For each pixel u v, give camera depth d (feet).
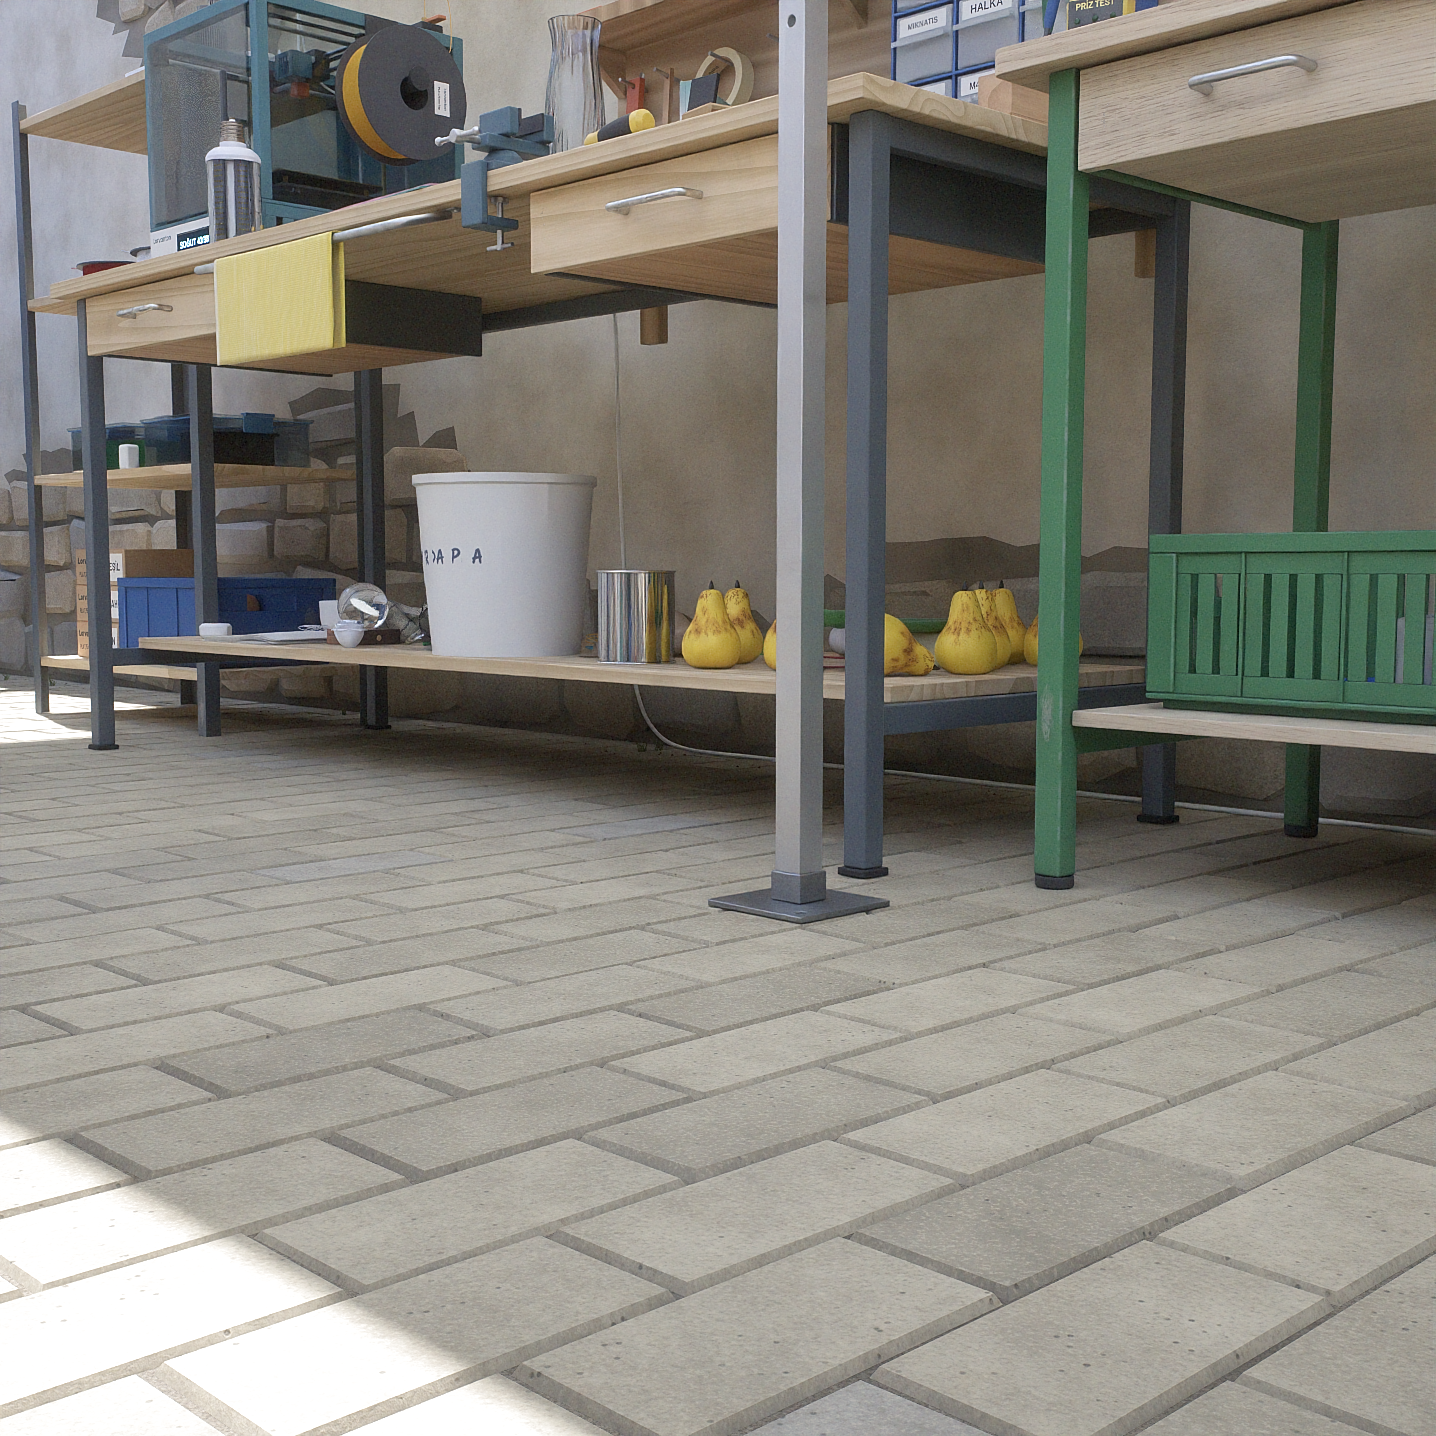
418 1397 2.235
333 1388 2.238
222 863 6.163
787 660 5.283
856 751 5.857
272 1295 2.524
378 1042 3.848
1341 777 7.208
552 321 9.729
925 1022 4.019
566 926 5.086
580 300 9.523
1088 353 7.913
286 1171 3.036
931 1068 3.654
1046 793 5.657
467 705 11.581
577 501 8.044
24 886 5.738
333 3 12.093
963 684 6.332
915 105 5.695
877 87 5.565
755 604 9.563
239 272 7.948
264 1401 2.205
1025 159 6.244
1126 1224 2.799
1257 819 7.287
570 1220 2.827
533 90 10.645
